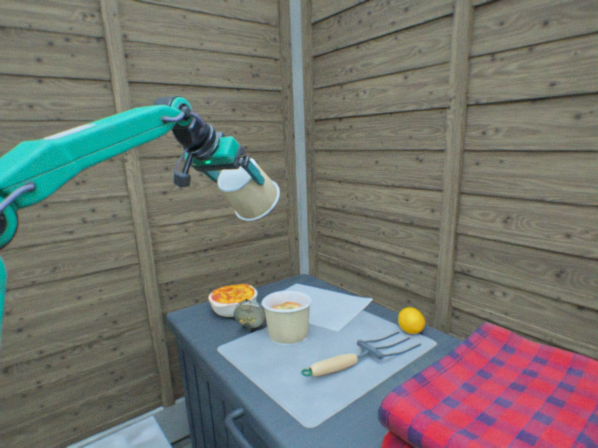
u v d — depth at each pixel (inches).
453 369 23.53
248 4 47.05
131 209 42.85
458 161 35.67
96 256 41.86
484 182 34.69
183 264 48.35
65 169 18.28
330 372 29.29
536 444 17.73
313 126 52.89
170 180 45.30
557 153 29.46
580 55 27.10
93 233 41.14
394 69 40.24
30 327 39.18
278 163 54.28
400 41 39.20
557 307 31.56
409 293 44.60
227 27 45.96
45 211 38.09
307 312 34.49
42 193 17.50
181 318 40.42
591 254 28.72
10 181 16.31
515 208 32.84
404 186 42.06
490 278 35.77
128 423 47.36
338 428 24.25
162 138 43.79
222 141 28.14
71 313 41.33
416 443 18.79
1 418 39.06
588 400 20.55
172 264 47.45
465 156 35.73
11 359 38.62
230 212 50.94
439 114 37.17
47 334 40.27
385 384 28.47
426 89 37.74
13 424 39.85
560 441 17.89
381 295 48.49
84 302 41.89
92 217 40.83
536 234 31.82
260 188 31.91
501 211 33.89
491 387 22.04
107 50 38.33
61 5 35.74
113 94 39.72
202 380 36.68
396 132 41.82
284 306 35.50
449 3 34.07
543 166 30.44
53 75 36.34
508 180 32.90
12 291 37.69
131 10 39.39
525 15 29.51
